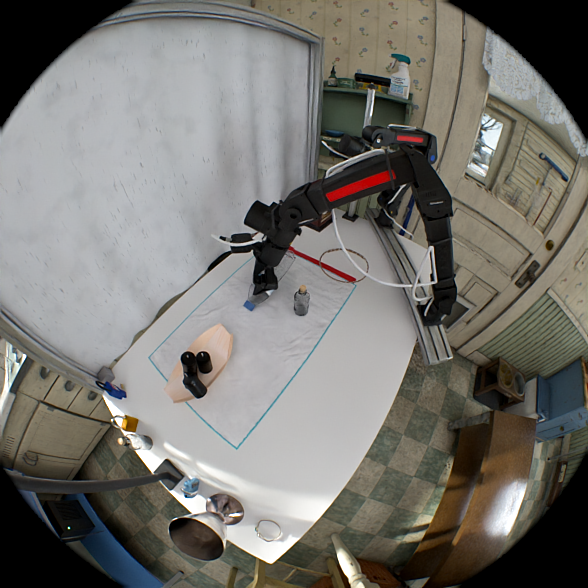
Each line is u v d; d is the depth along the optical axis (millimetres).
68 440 458
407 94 429
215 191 517
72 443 483
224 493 273
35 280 171
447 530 336
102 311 364
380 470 816
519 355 802
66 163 147
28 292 161
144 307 484
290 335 511
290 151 689
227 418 382
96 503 404
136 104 187
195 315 542
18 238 108
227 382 433
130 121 204
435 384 1116
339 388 428
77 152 156
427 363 438
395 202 648
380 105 572
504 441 449
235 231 678
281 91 436
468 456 638
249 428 371
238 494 275
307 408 402
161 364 447
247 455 334
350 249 705
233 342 496
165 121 272
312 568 390
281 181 724
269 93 413
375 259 688
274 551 182
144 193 334
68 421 481
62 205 179
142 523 454
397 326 524
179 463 303
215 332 480
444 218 264
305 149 726
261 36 228
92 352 361
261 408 400
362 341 500
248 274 636
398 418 1009
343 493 748
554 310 467
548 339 552
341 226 808
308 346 493
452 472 605
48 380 382
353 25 267
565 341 419
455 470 608
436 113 448
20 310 142
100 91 106
